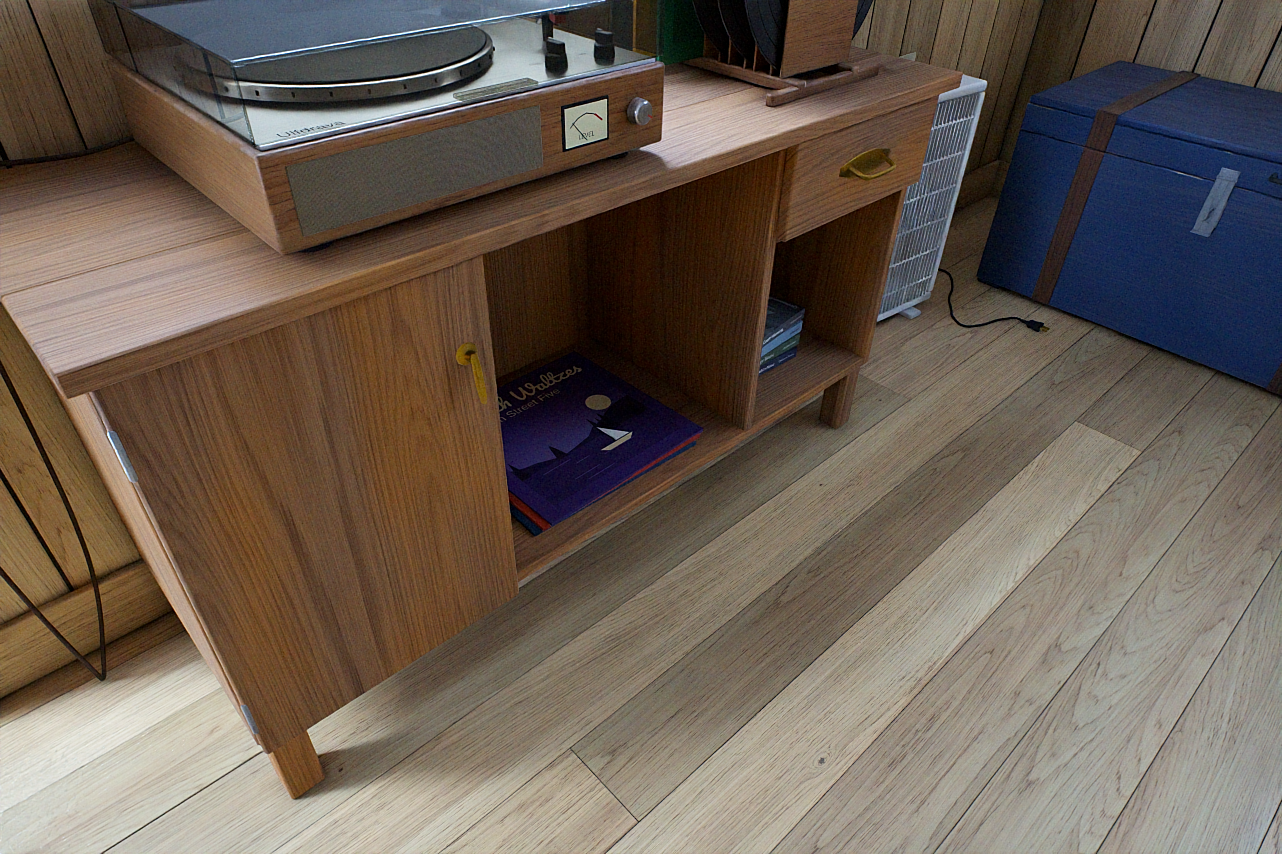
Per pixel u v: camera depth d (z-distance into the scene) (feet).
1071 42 7.291
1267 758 3.494
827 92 3.622
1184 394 5.630
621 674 3.763
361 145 2.170
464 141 2.374
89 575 3.652
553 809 3.259
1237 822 3.272
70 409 2.844
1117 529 4.574
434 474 2.836
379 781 3.337
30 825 3.170
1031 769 3.433
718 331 4.189
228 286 2.131
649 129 2.860
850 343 4.995
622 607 4.071
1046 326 6.320
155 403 2.052
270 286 2.136
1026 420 5.359
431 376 2.624
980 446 5.135
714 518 4.582
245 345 2.144
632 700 3.656
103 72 2.837
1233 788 3.385
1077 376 5.780
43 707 3.573
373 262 2.254
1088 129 5.776
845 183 3.788
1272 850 3.186
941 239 6.194
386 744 3.468
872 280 4.686
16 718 3.531
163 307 2.040
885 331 6.216
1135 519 4.640
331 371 2.360
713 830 3.206
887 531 4.526
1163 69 6.599
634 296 4.584
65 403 2.932
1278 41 6.261
